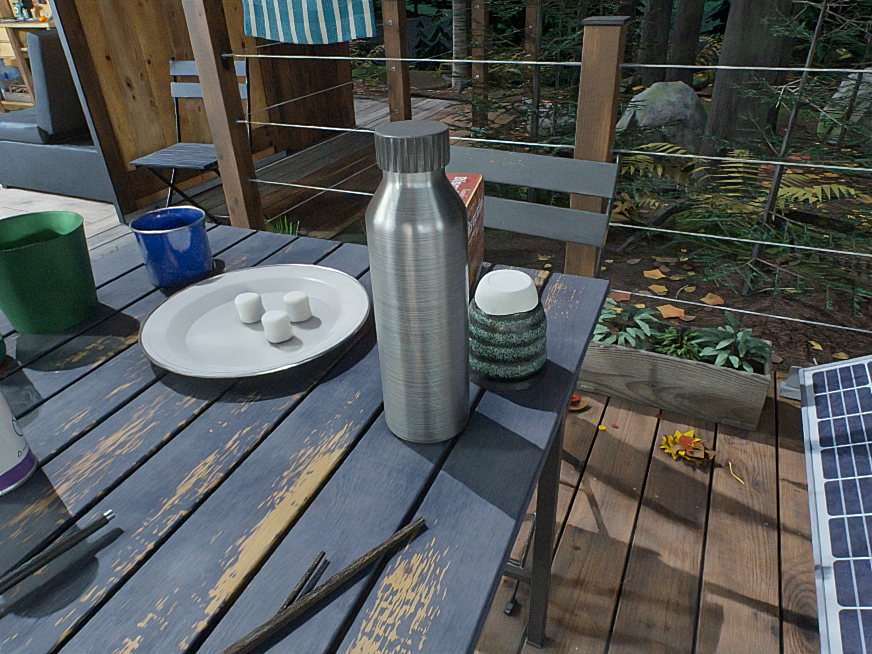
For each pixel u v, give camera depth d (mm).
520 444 504
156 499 465
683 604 1156
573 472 1464
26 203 3398
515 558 1258
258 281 756
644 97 3601
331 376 597
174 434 534
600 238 1089
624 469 1468
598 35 1483
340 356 630
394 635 363
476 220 710
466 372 494
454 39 7625
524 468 480
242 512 450
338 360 626
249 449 512
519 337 541
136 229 773
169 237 741
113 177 2921
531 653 1084
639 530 1310
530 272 783
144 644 363
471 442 508
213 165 2426
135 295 765
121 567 412
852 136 3728
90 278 712
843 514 1168
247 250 879
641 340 1656
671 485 1418
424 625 368
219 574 404
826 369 1570
